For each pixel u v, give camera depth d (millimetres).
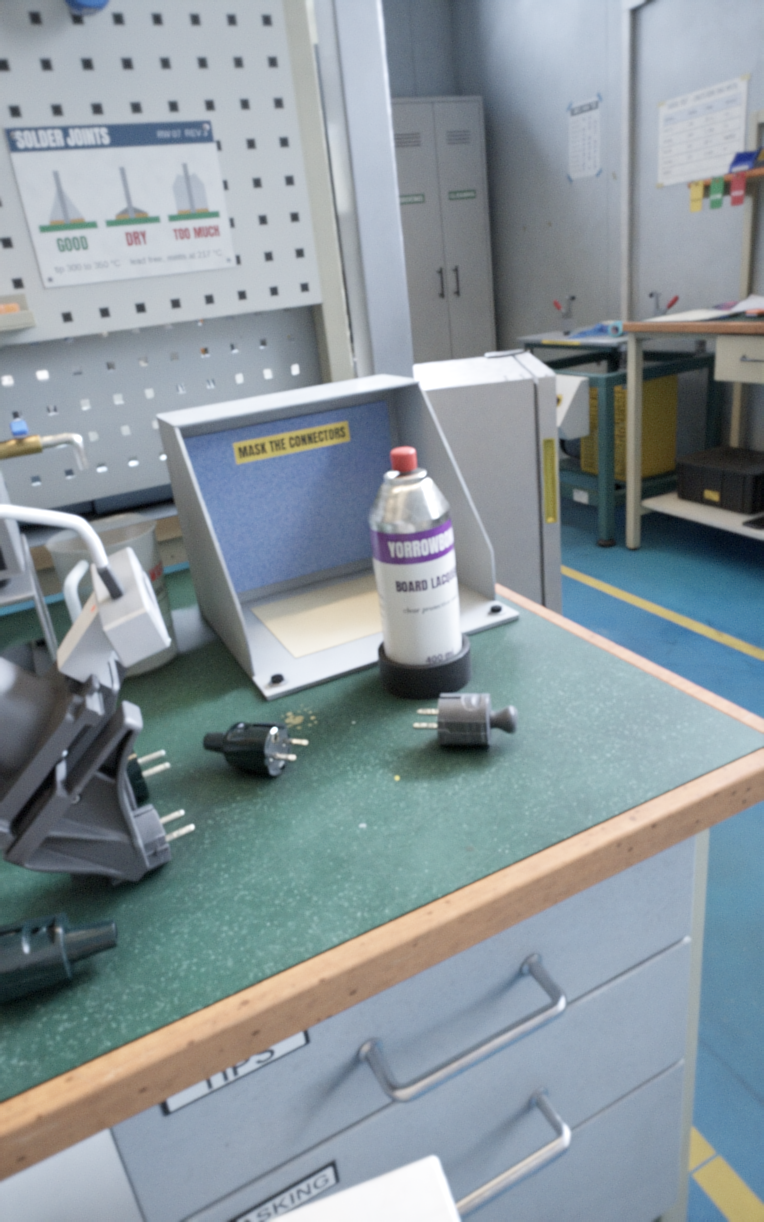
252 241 896
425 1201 298
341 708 642
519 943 510
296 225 912
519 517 1851
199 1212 460
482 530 777
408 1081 453
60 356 895
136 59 795
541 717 595
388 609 627
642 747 545
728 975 1260
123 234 836
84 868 438
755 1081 1099
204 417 741
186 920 443
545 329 4092
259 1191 473
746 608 2467
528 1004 534
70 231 814
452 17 4103
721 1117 1059
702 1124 1054
